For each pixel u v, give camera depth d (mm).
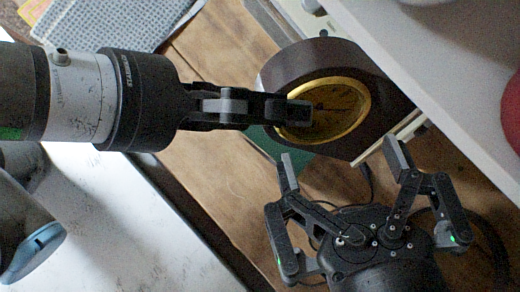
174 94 364
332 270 361
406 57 232
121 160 819
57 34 782
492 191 775
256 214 772
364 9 234
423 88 231
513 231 770
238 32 795
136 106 348
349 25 242
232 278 803
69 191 815
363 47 248
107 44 781
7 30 862
